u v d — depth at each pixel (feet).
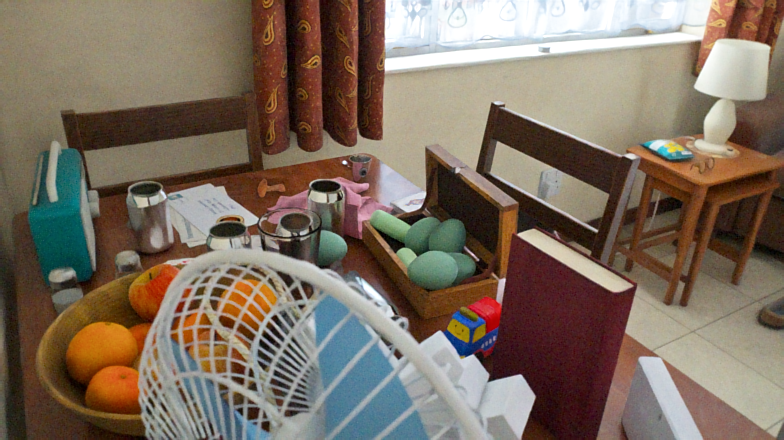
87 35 4.645
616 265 8.345
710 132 7.518
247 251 1.019
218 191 4.172
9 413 2.476
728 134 7.465
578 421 2.239
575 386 2.204
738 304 7.616
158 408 1.121
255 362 1.368
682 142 7.886
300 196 4.171
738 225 8.692
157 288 2.481
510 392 1.965
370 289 2.835
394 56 6.603
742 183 7.287
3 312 2.988
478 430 0.861
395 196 4.249
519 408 1.965
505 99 7.144
